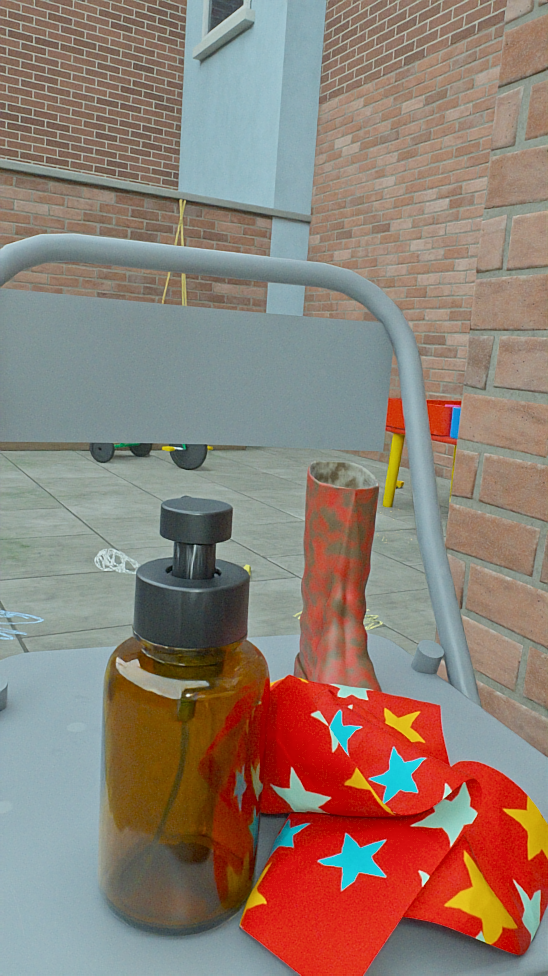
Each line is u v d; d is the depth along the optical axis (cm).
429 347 480.1
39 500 325.6
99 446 435.9
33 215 496.7
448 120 459.7
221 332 65.9
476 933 30.0
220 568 33.4
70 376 61.4
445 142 462.6
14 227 492.7
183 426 66.4
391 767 35.6
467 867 31.4
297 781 34.6
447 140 461.1
